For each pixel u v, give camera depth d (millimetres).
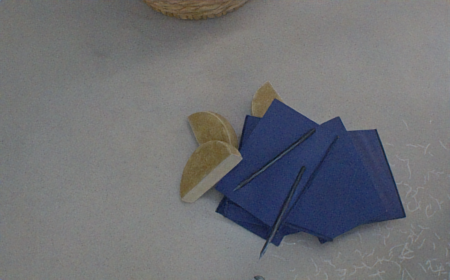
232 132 627
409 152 689
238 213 602
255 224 615
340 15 812
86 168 649
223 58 749
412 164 680
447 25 826
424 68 769
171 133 682
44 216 611
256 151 594
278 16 800
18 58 733
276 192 576
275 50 763
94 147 665
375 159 655
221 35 772
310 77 742
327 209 568
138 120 689
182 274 588
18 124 675
